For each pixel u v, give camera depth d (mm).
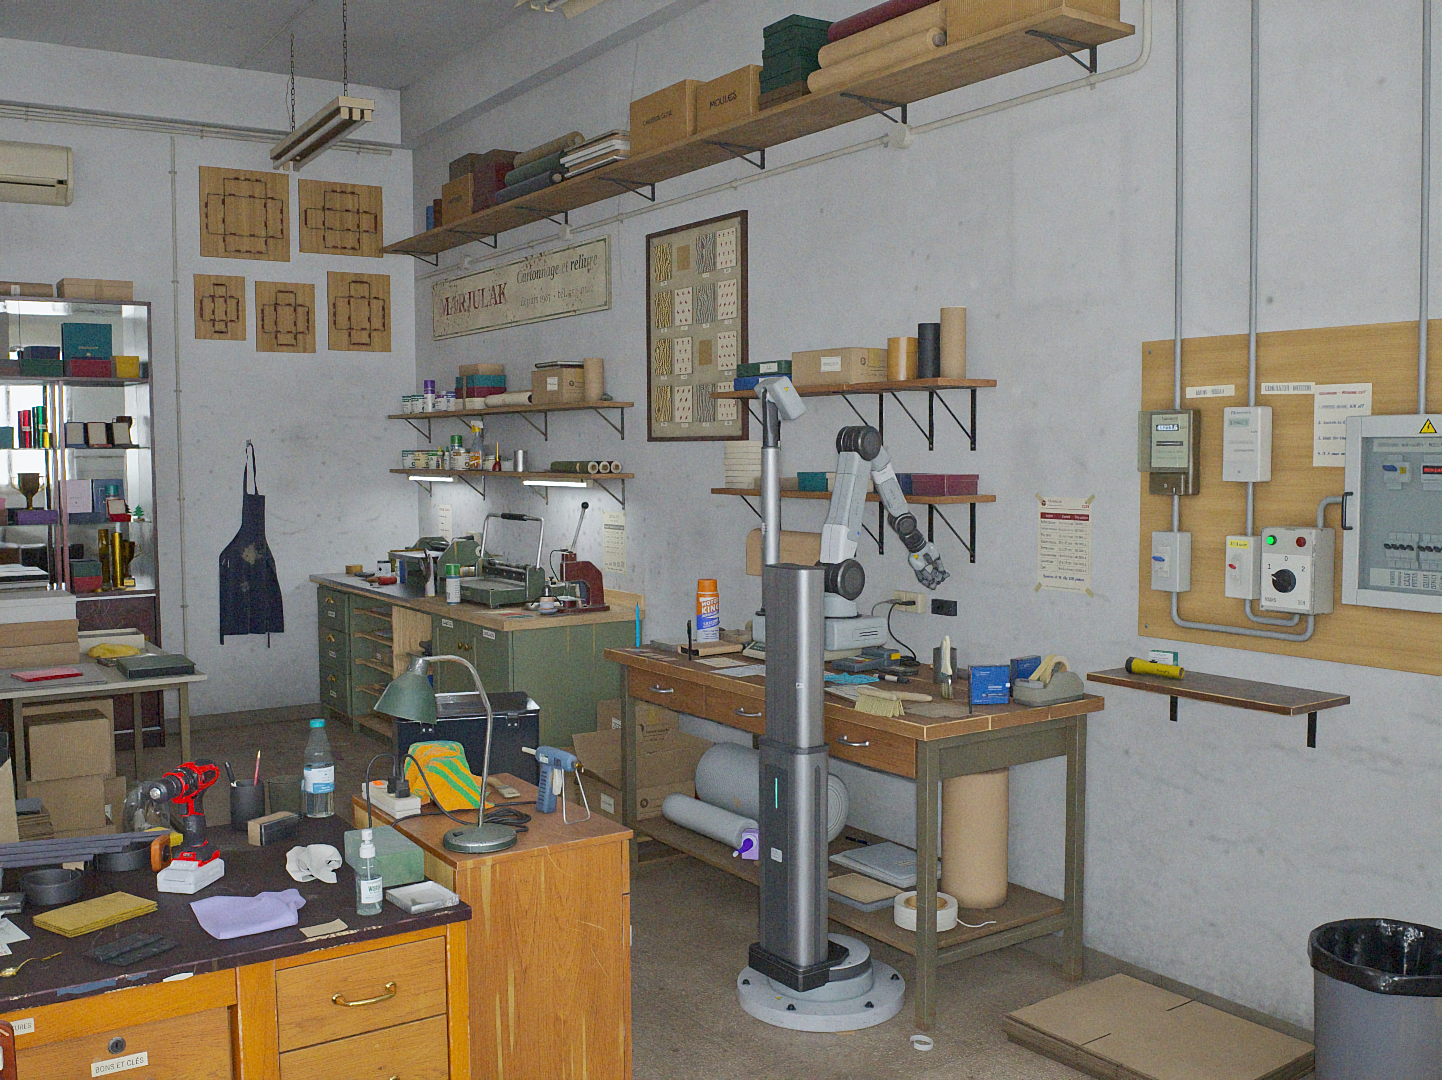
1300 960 3412
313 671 7955
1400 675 3164
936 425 4452
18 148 6747
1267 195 3401
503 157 6593
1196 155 3571
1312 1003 3386
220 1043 2208
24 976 2064
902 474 4308
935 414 4453
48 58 6870
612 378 6215
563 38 6224
